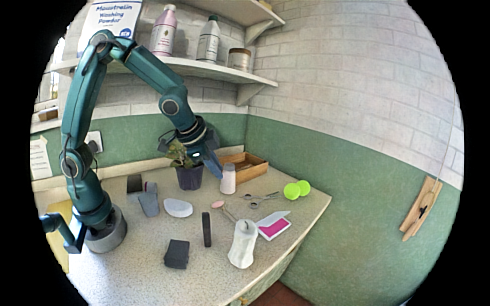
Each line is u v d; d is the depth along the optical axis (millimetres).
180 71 466
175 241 273
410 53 217
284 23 562
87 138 337
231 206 454
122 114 434
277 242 332
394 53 270
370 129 420
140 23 331
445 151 177
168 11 304
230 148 874
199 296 176
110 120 403
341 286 498
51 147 211
